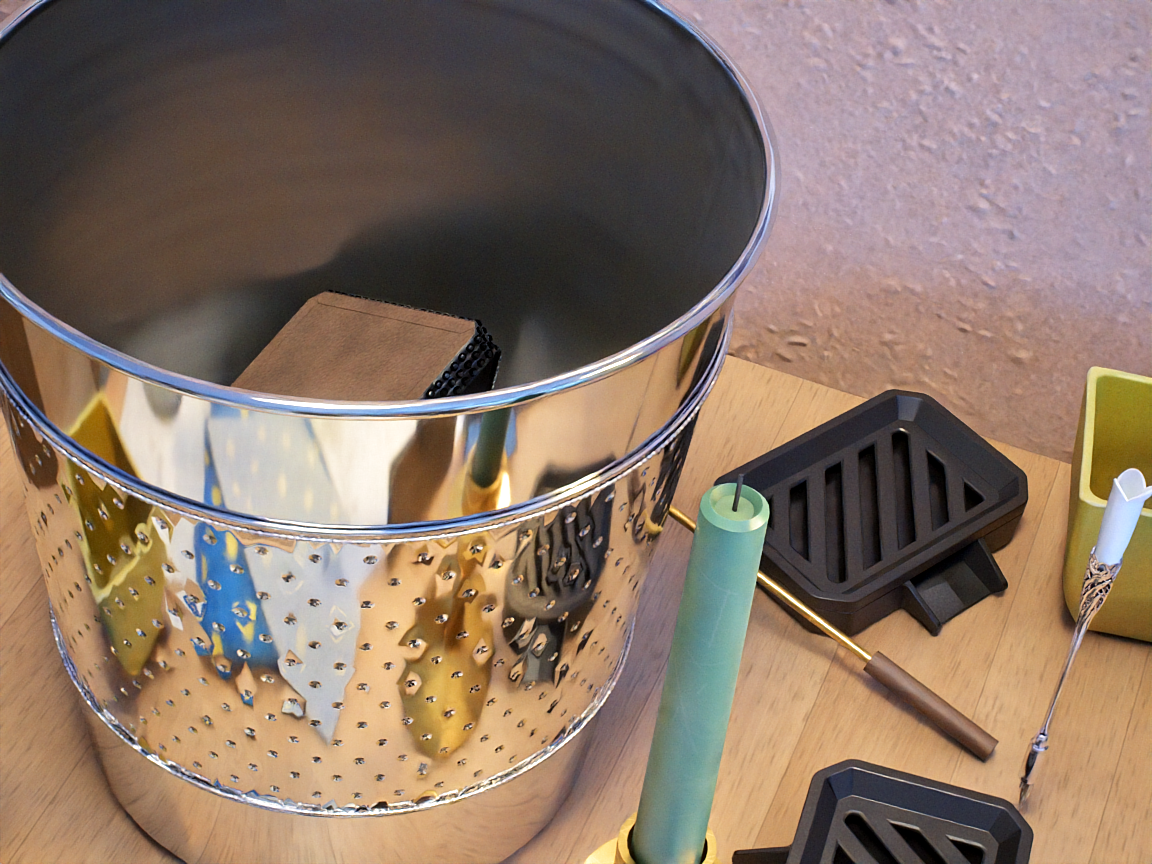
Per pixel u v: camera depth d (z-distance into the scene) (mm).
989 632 969
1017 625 973
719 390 1065
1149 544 912
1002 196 1007
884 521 988
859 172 1027
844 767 875
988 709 937
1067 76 958
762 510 587
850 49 988
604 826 875
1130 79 947
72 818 851
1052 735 930
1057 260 1018
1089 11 934
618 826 876
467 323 822
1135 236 995
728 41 1008
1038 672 955
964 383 1080
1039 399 1070
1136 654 967
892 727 925
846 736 920
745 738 914
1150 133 960
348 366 840
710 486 1018
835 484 1013
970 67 972
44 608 927
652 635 950
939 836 865
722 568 592
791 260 1071
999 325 1052
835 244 1057
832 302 1078
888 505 995
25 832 844
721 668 618
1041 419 1077
